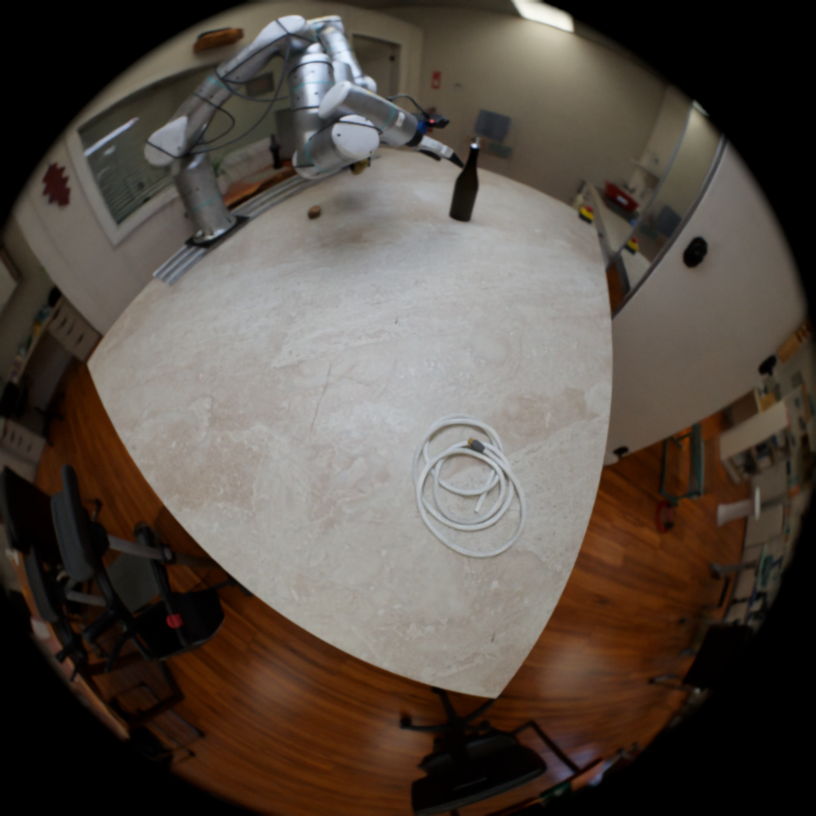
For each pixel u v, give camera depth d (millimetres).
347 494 354
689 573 854
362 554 322
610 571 990
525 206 782
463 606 293
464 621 283
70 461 1033
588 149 1426
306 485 356
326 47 209
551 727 512
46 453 985
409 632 276
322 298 497
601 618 868
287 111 891
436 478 352
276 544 319
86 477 1020
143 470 338
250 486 349
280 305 488
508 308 509
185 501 328
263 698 665
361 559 319
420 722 660
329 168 383
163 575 473
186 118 193
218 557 300
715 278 259
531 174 2201
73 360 1434
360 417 400
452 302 505
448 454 367
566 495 358
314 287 510
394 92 1537
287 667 788
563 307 530
